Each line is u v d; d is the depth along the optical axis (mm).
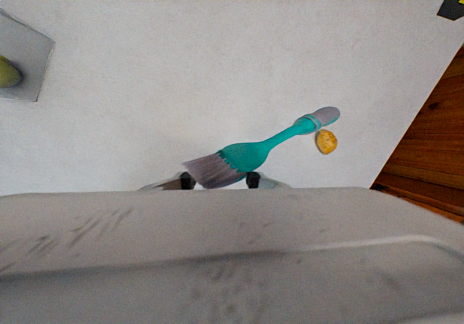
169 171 397
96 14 253
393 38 328
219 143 381
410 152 911
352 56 333
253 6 275
